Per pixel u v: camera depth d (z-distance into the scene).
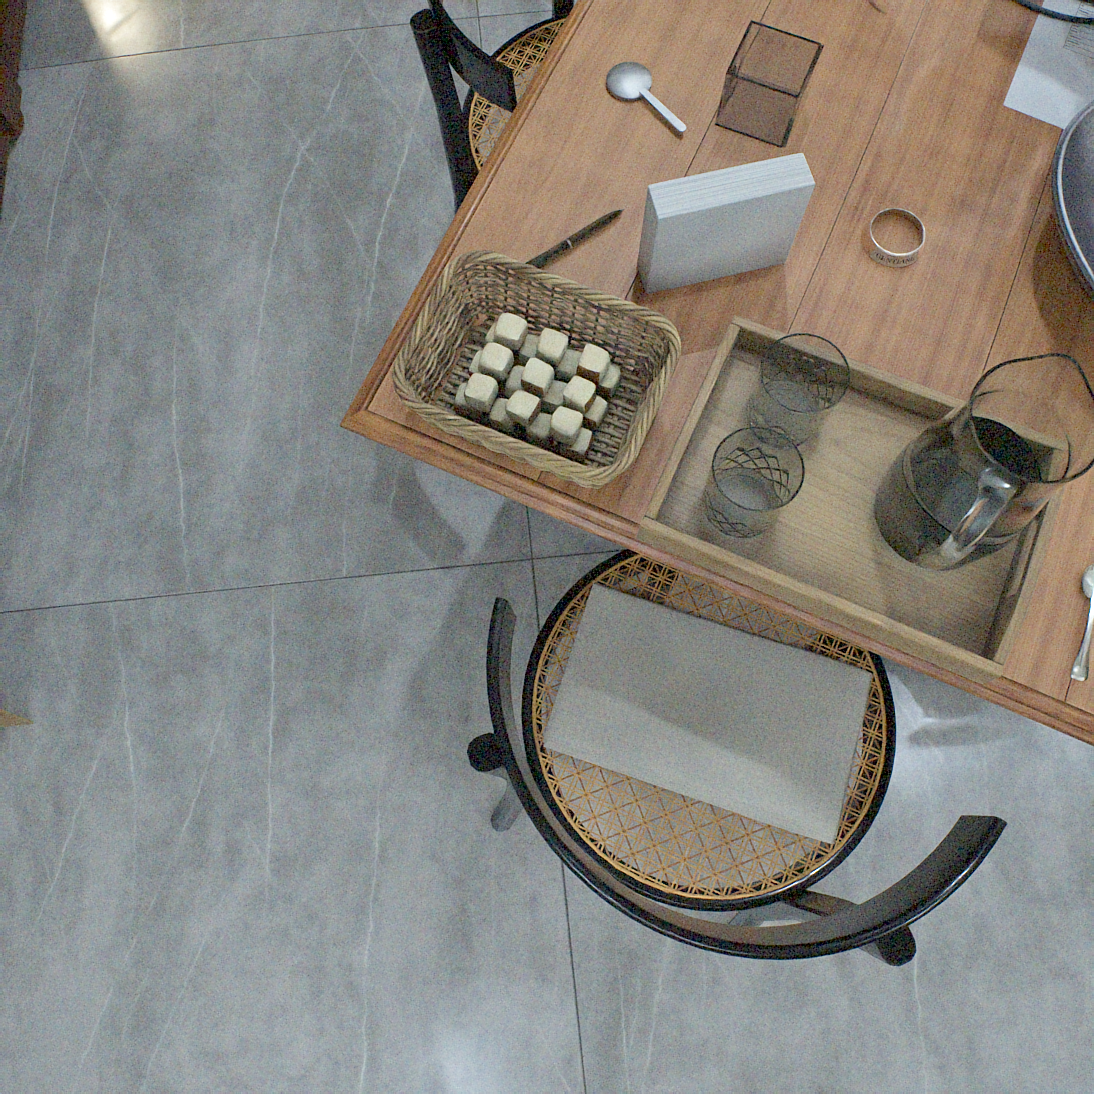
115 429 1.783
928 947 1.504
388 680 1.638
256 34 2.053
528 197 1.028
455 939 1.518
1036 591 0.894
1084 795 1.568
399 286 1.864
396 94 1.998
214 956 1.515
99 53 2.048
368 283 1.866
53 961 1.514
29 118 2.000
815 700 1.153
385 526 1.720
